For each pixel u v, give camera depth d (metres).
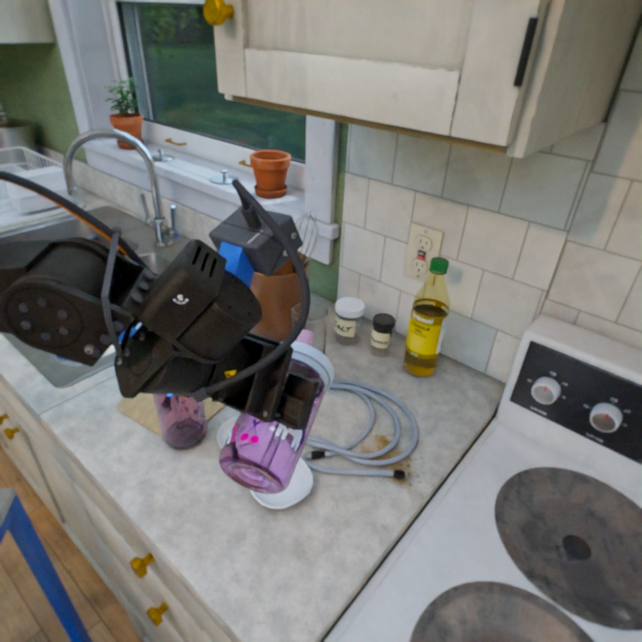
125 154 1.468
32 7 1.444
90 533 1.185
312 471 0.723
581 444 0.769
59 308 0.309
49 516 1.632
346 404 0.851
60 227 1.515
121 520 0.760
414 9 0.444
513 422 0.840
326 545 0.623
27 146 1.791
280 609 0.554
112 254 0.344
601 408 0.702
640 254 0.680
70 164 1.200
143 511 0.654
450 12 0.425
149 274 0.358
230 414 0.818
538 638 0.574
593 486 0.749
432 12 0.435
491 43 0.406
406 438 0.787
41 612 1.374
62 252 0.334
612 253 0.703
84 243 0.346
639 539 0.685
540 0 0.371
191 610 0.688
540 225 0.754
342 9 0.491
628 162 0.645
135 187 1.529
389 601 0.586
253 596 0.565
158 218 1.339
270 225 0.352
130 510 0.655
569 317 0.784
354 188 0.966
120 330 0.318
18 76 1.814
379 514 0.665
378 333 0.942
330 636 0.547
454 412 0.844
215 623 0.624
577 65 0.464
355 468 0.731
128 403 0.825
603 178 0.672
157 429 0.777
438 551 0.644
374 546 0.624
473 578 0.614
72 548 1.539
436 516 0.689
